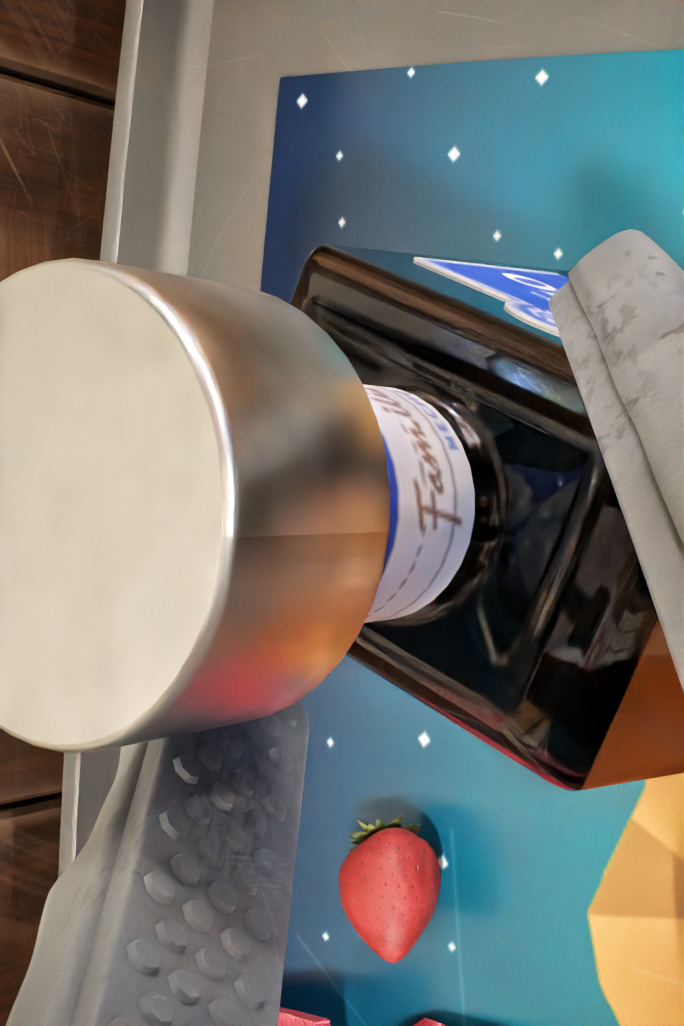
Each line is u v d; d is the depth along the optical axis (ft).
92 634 0.349
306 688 0.387
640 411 0.304
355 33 1.021
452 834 0.973
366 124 1.013
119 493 0.343
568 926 0.919
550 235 0.926
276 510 0.336
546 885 0.929
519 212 0.939
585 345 0.369
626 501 0.283
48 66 1.226
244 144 1.085
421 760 0.989
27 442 0.363
